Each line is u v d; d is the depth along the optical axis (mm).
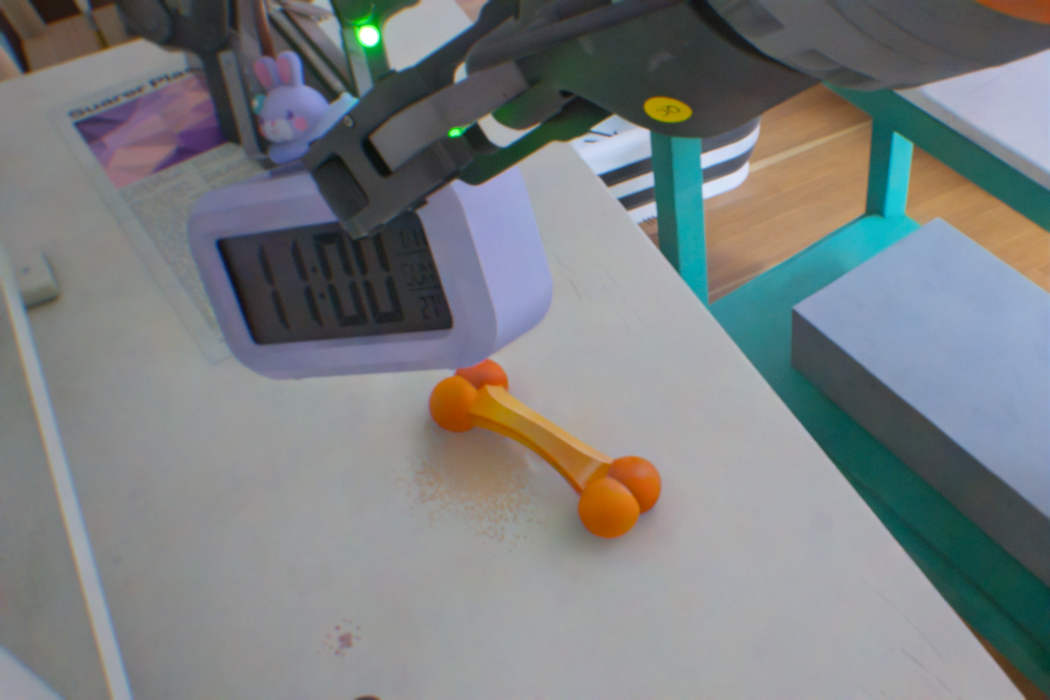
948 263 1409
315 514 678
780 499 675
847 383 1354
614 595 638
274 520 676
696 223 1355
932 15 196
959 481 1267
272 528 673
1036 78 900
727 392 729
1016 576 1243
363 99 266
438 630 627
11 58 1257
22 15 1505
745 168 1993
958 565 1254
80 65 979
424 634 626
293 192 425
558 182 864
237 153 896
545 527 668
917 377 1294
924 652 610
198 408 733
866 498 1327
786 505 673
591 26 199
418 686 606
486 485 687
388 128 266
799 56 227
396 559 657
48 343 773
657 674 607
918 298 1373
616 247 817
